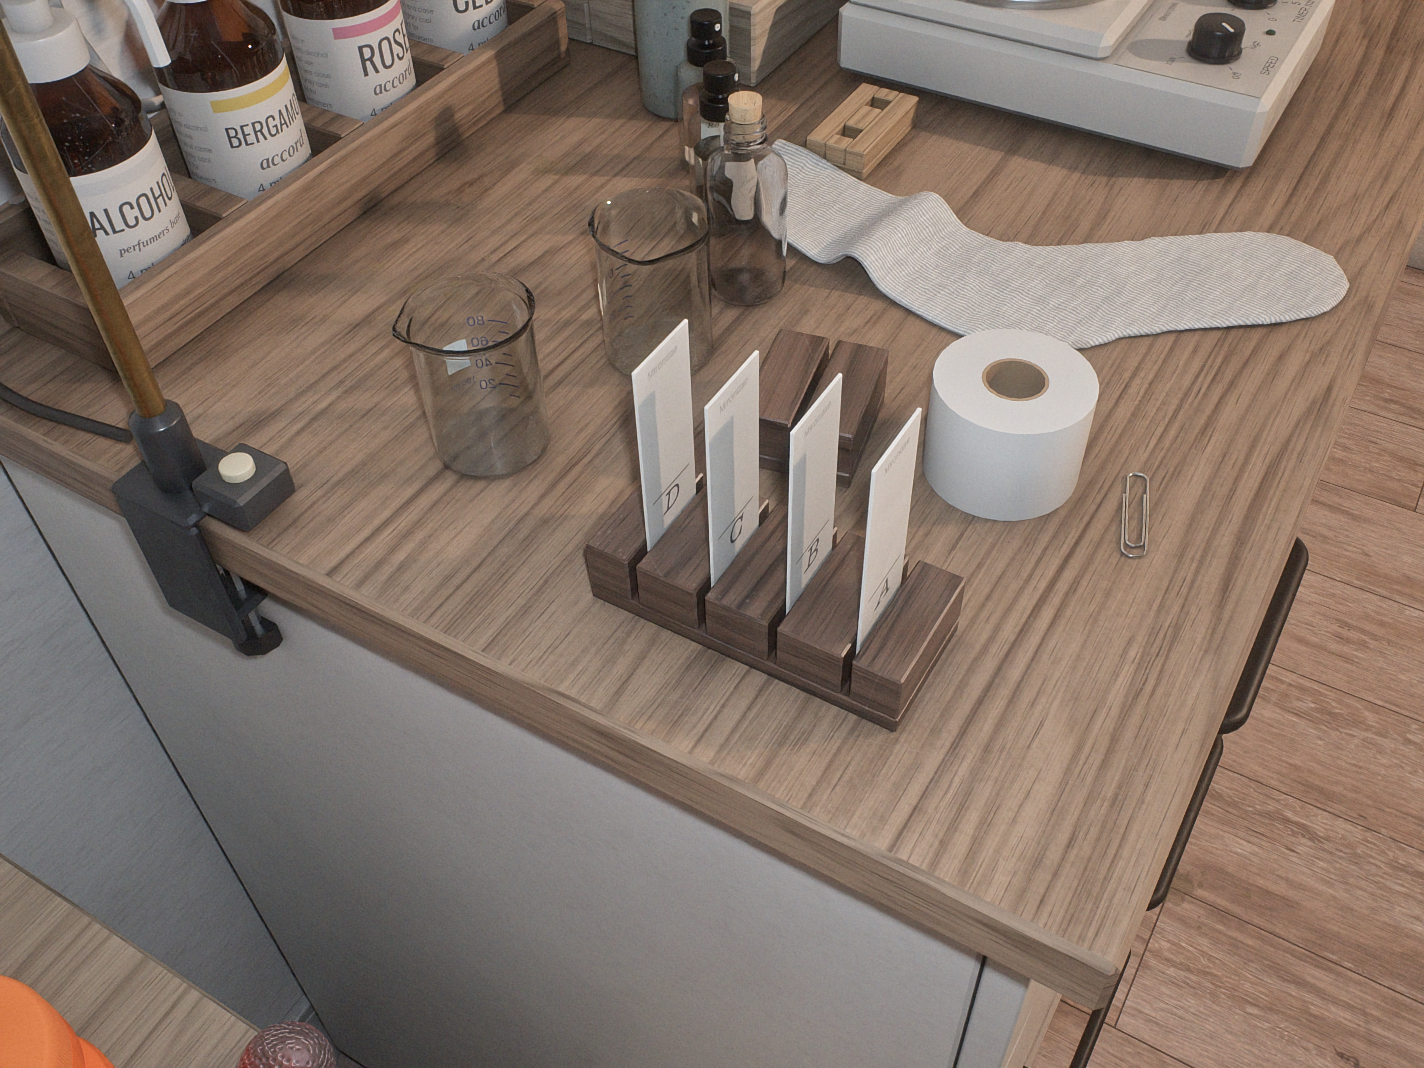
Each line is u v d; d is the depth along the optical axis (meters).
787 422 0.543
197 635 0.708
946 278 0.653
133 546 0.672
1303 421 0.580
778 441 0.552
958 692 0.483
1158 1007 1.318
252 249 0.650
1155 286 0.645
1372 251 0.666
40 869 0.877
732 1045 0.684
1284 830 1.452
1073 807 0.449
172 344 0.628
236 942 1.105
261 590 0.619
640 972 0.686
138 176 0.596
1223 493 0.551
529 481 0.566
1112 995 0.926
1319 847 1.437
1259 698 1.575
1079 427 0.516
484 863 0.703
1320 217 0.688
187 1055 0.559
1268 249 0.661
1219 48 0.703
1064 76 0.725
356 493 0.563
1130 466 0.563
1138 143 0.730
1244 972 1.341
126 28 0.707
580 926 0.689
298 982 1.215
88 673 0.851
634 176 0.732
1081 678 0.486
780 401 0.552
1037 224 0.690
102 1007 0.575
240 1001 1.143
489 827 0.665
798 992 0.596
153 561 0.591
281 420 0.597
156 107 0.708
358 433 0.590
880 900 0.457
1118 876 0.431
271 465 0.541
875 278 0.648
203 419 0.599
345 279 0.671
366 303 0.657
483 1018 0.906
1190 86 0.696
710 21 0.672
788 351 0.575
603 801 0.573
